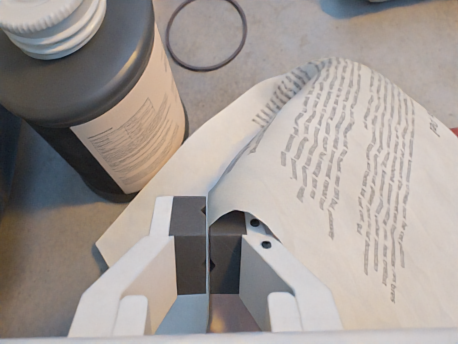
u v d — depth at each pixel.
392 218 0.139
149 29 0.170
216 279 0.093
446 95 0.250
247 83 0.272
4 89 0.163
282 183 0.111
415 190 0.156
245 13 0.296
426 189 0.160
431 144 0.179
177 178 0.227
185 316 0.200
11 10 0.145
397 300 0.116
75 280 0.232
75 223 0.246
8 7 0.146
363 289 0.106
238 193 0.092
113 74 0.160
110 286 0.072
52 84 0.159
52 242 0.243
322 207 0.116
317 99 0.162
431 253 0.142
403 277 0.125
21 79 0.162
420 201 0.154
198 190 0.221
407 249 0.135
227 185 0.098
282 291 0.076
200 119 0.265
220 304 0.124
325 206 0.117
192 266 0.091
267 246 0.082
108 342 0.054
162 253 0.082
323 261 0.098
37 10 0.143
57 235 0.244
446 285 0.138
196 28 0.296
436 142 0.182
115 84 0.160
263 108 0.255
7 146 0.221
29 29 0.143
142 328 0.064
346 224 0.119
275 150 0.127
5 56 0.168
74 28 0.152
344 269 0.105
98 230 0.243
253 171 0.108
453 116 0.244
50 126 0.169
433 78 0.256
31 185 0.261
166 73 0.204
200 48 0.288
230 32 0.291
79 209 0.250
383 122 0.170
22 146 0.273
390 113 0.178
